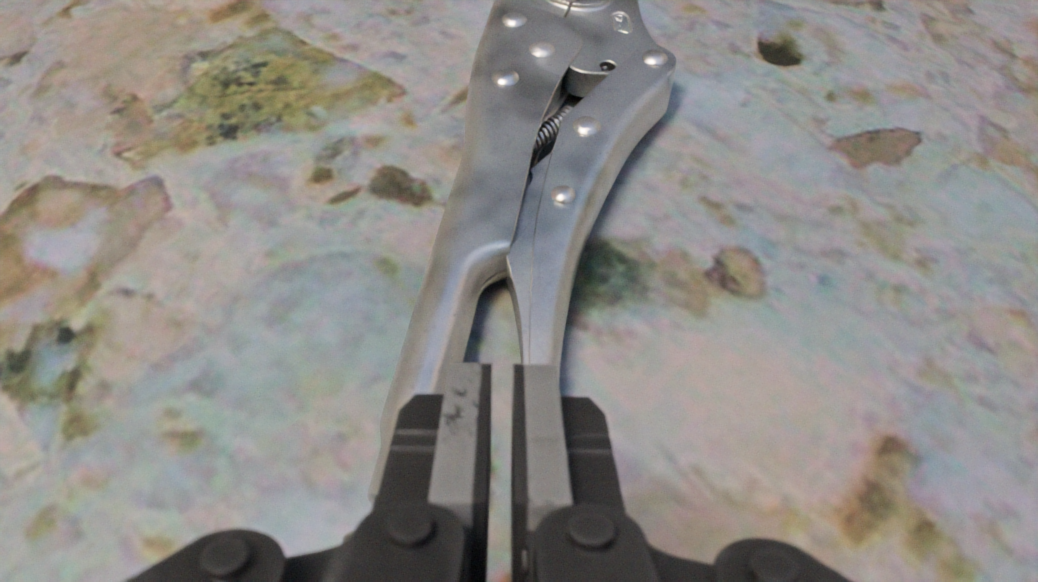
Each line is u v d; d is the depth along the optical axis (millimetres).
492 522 174
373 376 197
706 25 291
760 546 79
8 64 275
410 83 266
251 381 195
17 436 183
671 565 83
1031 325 209
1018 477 181
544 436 100
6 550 165
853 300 213
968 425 190
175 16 291
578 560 77
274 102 259
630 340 204
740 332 206
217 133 250
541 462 95
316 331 204
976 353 203
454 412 105
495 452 185
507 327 206
